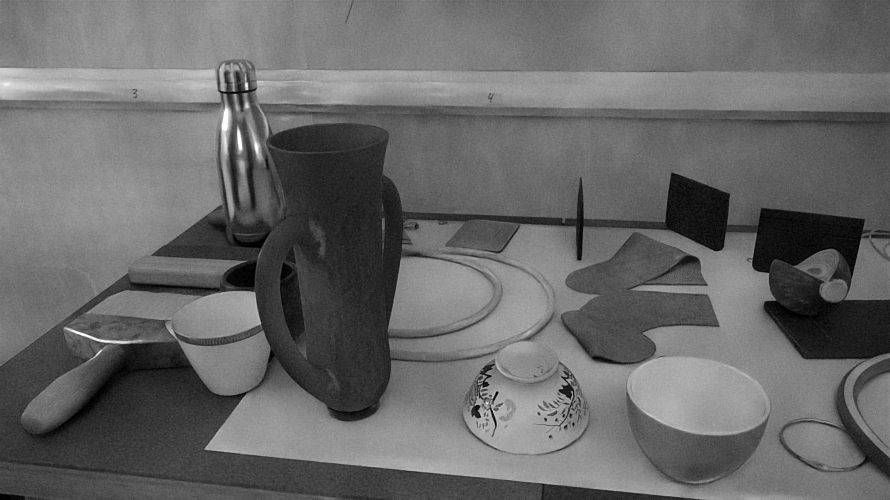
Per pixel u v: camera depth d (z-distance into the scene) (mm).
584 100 935
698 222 880
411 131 1013
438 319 722
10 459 538
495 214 1041
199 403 598
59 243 1190
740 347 661
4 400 608
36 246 1200
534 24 929
